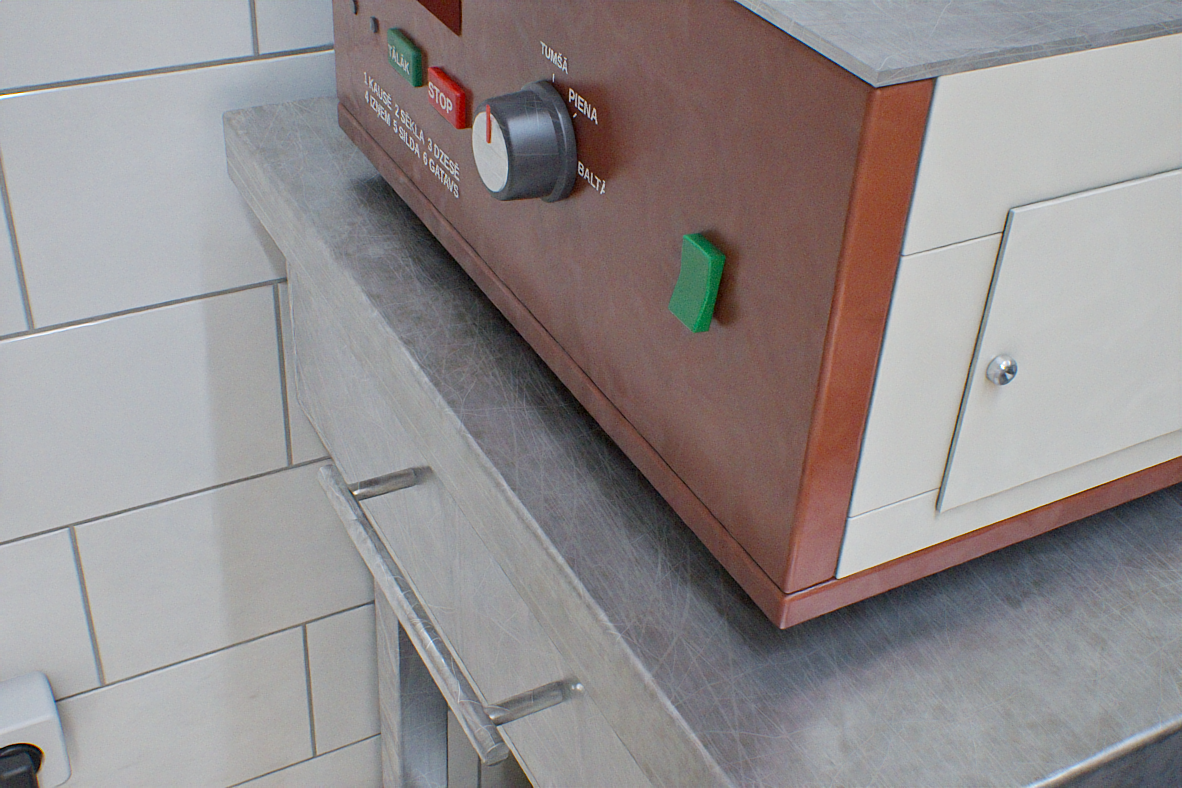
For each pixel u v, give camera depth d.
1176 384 0.478
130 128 0.816
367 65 0.663
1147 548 0.515
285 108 0.777
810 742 0.431
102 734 1.047
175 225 0.861
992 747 0.434
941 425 0.429
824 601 0.449
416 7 0.592
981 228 0.390
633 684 0.455
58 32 0.768
